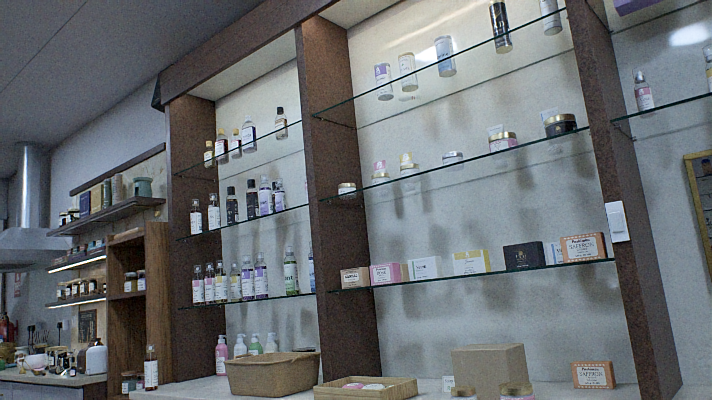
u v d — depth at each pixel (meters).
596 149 1.113
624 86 1.321
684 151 1.222
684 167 1.219
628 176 1.158
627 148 1.216
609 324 1.299
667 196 1.237
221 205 2.442
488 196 1.546
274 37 1.856
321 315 1.610
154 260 2.207
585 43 1.146
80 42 2.555
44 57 2.662
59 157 3.905
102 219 3.059
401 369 1.700
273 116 2.241
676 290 1.210
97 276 3.032
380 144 1.835
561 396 1.194
